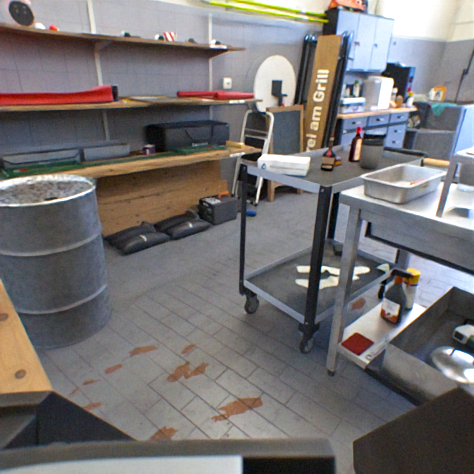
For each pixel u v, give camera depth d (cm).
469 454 7.5
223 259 257.3
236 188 384.7
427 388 122.4
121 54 274.6
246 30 341.9
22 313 166.0
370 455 12.7
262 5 340.3
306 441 5.5
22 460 5.3
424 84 608.5
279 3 358.6
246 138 366.4
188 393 150.0
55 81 251.7
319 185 135.8
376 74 506.8
